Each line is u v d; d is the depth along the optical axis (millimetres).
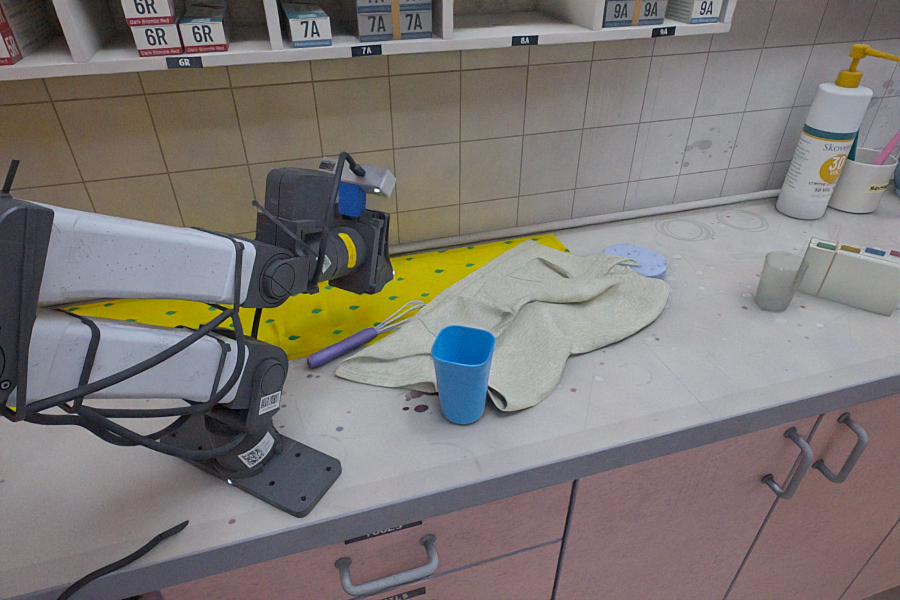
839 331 785
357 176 635
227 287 472
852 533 1022
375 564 641
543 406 670
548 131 932
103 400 680
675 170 1051
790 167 1054
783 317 812
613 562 810
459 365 581
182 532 536
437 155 899
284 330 790
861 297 821
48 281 337
